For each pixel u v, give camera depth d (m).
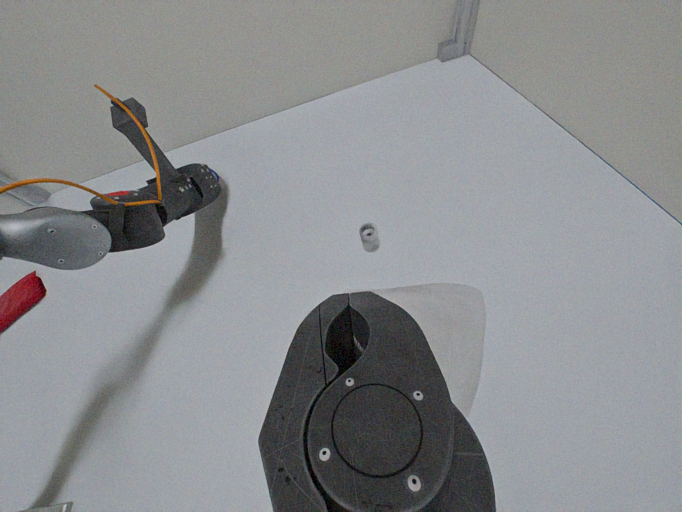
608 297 0.300
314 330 0.116
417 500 0.053
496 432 0.260
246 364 0.360
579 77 0.399
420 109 0.578
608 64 0.353
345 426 0.071
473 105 0.543
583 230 0.349
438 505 0.058
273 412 0.078
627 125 0.352
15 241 0.223
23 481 0.344
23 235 0.225
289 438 0.069
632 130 0.348
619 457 0.230
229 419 0.326
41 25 0.485
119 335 0.438
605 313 0.292
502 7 0.507
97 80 0.579
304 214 0.488
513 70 0.528
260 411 0.323
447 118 0.539
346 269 0.403
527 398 0.269
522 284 0.330
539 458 0.243
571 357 0.278
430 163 0.482
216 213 0.551
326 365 0.094
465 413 0.261
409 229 0.415
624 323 0.283
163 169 0.397
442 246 0.386
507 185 0.416
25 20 0.475
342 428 0.070
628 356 0.267
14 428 0.390
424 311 0.225
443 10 0.595
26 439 0.376
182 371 0.376
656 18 0.290
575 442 0.243
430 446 0.063
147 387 0.376
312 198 0.506
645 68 0.314
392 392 0.079
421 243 0.397
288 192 0.532
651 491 0.215
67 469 0.339
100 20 0.498
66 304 0.511
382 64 0.671
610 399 0.253
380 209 0.451
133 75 0.585
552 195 0.388
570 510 0.221
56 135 0.659
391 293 0.220
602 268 0.318
